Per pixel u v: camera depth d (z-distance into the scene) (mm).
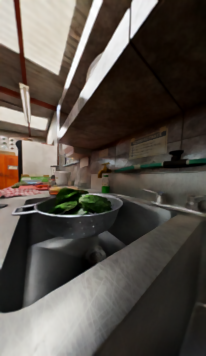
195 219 246
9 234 170
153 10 139
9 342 60
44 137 4127
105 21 267
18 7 892
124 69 214
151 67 210
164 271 112
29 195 511
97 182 790
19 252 231
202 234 242
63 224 255
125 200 467
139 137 491
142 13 149
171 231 188
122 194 567
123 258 124
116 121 414
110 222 315
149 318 96
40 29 1083
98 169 807
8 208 305
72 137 591
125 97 289
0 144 3409
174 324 152
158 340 115
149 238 165
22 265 282
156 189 409
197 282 249
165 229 195
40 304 78
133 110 345
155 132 424
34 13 976
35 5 930
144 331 92
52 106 2131
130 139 537
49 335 63
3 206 314
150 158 446
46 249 432
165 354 135
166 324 129
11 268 152
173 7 136
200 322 220
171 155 378
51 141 2906
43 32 1109
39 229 471
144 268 110
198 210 277
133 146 519
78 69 387
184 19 146
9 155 3141
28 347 58
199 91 265
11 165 3135
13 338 61
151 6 138
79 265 357
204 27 153
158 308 109
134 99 296
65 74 1573
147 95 281
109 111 352
